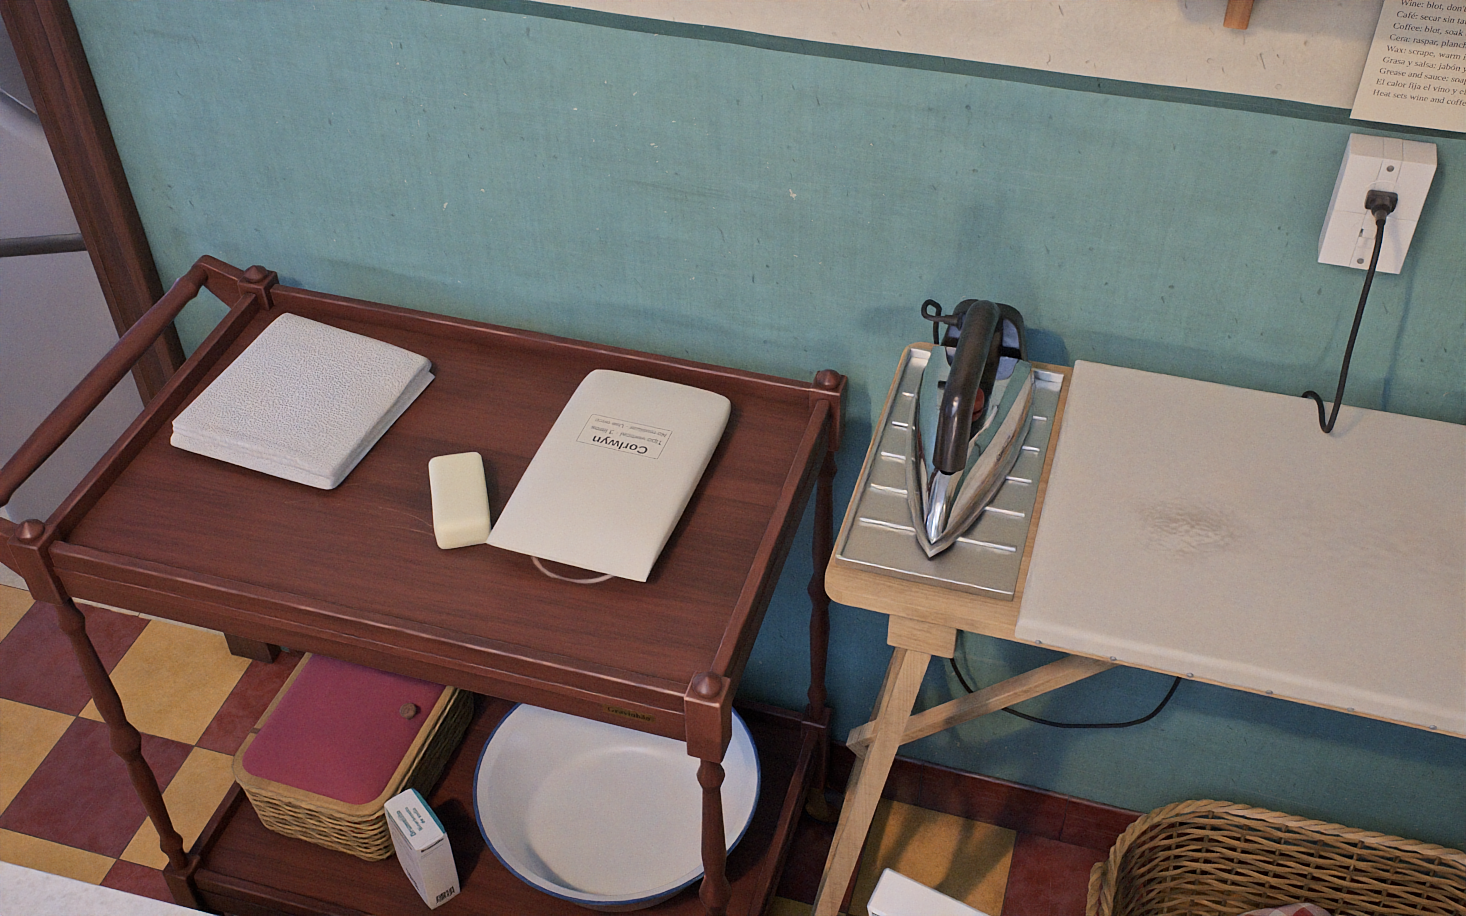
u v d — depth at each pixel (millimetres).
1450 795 1901
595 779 2019
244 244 1882
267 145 1767
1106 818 2113
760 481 1603
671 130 1594
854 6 1445
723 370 1696
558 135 1640
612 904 1766
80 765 2295
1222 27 1359
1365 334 1517
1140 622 1315
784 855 1946
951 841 2179
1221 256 1506
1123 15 1377
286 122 1737
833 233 1619
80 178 1866
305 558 1533
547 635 1456
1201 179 1458
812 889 2127
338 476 1606
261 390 1667
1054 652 1939
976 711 1676
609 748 2047
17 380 2345
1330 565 1359
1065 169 1492
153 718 2355
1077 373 1553
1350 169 1371
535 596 1492
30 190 2137
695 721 1375
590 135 1627
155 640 2467
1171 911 2097
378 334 1788
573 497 1525
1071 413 1508
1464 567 1356
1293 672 1274
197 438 1626
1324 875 1949
